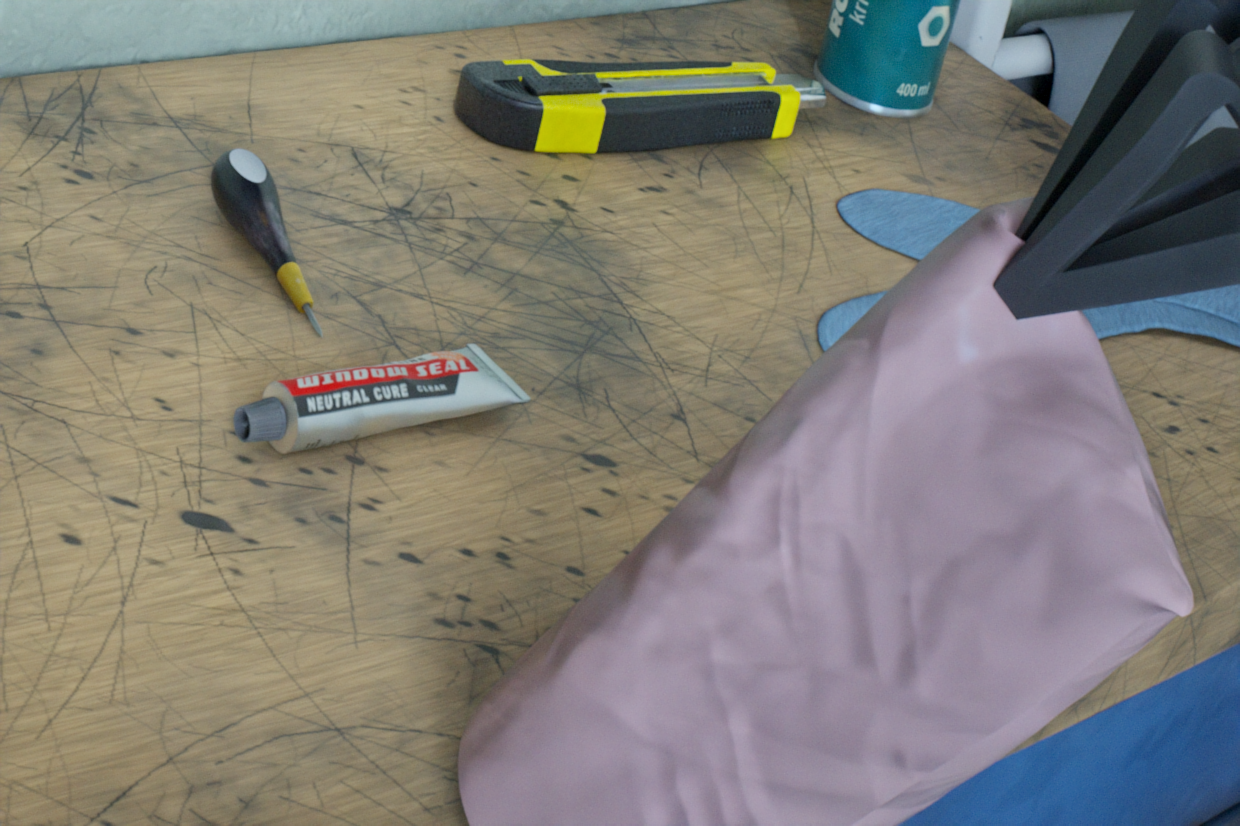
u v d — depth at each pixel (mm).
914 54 1060
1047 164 1055
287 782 613
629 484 767
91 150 920
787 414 518
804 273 921
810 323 884
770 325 878
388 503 738
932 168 1030
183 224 879
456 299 861
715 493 531
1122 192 440
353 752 628
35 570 679
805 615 502
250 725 632
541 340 843
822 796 507
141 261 850
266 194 868
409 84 1022
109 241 859
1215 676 856
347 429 753
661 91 1003
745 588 516
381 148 962
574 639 567
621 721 544
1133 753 843
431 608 692
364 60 1036
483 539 727
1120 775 846
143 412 763
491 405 780
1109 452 452
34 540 692
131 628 662
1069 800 828
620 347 847
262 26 1032
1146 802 876
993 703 467
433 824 605
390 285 863
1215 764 902
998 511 462
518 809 571
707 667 524
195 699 638
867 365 497
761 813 520
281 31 1039
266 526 717
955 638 470
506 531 733
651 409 812
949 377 480
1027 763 790
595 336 852
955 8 1061
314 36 1050
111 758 611
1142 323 918
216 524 714
